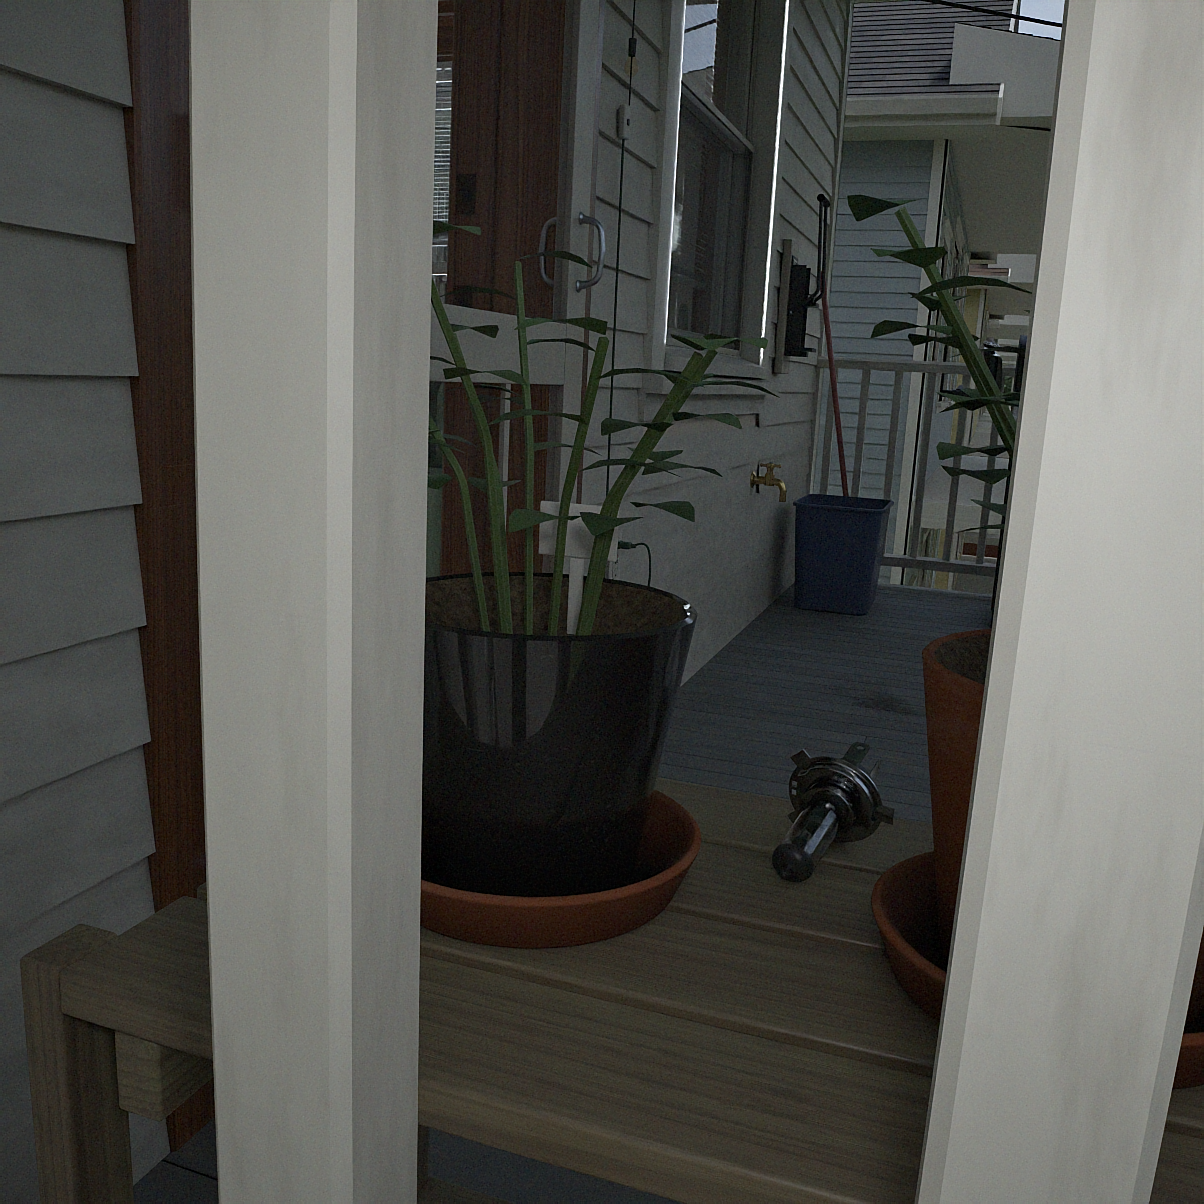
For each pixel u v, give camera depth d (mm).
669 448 2648
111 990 343
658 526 2612
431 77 189
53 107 859
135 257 950
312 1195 209
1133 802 145
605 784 384
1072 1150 156
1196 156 130
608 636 362
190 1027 334
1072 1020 153
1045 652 146
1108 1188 156
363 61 169
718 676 3115
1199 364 134
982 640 396
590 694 366
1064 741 147
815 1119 298
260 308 178
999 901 154
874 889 388
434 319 1395
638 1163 287
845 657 3408
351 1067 203
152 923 383
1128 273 135
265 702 191
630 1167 288
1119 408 138
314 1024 201
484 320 1530
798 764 479
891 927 359
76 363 903
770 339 3638
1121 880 148
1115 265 135
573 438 1908
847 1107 303
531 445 431
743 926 412
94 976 348
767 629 3746
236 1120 212
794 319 3693
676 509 397
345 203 171
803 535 4038
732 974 370
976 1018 158
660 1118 295
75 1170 368
